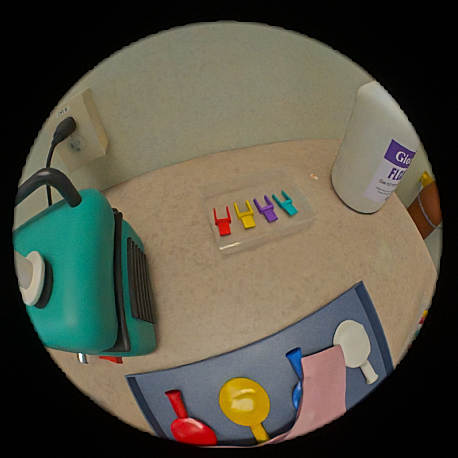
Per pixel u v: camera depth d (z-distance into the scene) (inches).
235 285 8.90
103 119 8.30
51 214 4.73
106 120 8.47
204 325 7.98
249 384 6.17
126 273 6.50
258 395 5.85
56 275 3.60
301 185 11.94
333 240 9.87
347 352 6.30
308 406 4.91
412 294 7.54
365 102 5.69
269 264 9.36
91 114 6.82
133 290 6.05
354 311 7.67
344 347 6.52
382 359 5.90
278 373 6.58
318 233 10.12
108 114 8.20
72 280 3.69
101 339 3.66
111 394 5.67
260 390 5.94
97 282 4.35
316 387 5.32
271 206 10.51
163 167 13.24
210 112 10.88
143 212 11.21
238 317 8.14
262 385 6.33
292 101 11.39
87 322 3.43
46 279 3.33
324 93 10.90
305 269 9.13
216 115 11.21
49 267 3.57
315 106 12.03
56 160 8.47
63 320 3.06
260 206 10.53
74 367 6.07
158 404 5.70
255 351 7.20
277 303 8.38
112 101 7.61
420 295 7.34
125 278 6.36
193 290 8.82
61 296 3.34
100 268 4.68
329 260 9.29
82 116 6.24
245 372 6.71
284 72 9.07
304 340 7.28
